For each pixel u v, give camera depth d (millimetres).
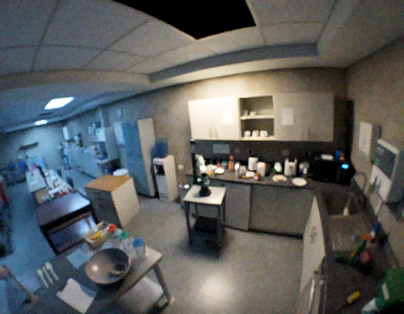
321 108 1519
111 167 4570
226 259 1753
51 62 1055
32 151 5810
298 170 2030
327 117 1496
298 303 741
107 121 4582
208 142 2891
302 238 1722
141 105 3601
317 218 1233
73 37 819
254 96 2101
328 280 472
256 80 2176
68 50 976
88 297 630
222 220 2379
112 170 4600
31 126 5727
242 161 2595
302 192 1645
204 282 1457
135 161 3482
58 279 700
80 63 1333
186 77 2392
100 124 4723
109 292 715
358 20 338
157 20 888
